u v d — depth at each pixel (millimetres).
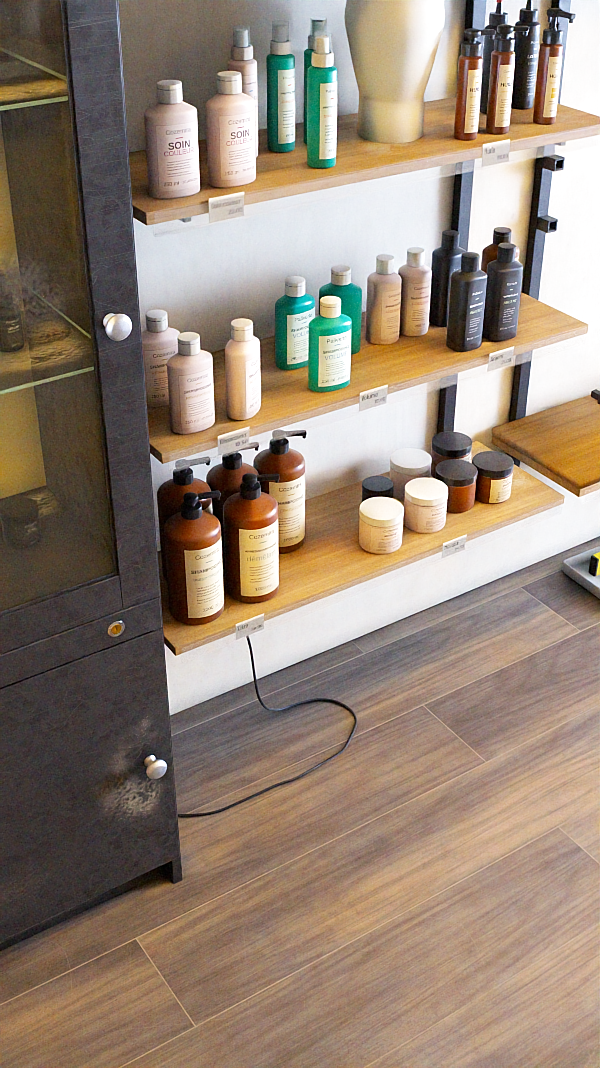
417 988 1919
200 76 1840
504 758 2357
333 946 1988
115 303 1500
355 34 1771
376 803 2257
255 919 2033
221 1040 1841
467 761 2350
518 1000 1900
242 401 1840
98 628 1730
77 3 1299
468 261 1991
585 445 2499
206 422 1829
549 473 2449
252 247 2039
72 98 1351
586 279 2540
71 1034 1847
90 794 1877
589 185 2415
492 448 2624
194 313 2037
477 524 2281
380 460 2449
